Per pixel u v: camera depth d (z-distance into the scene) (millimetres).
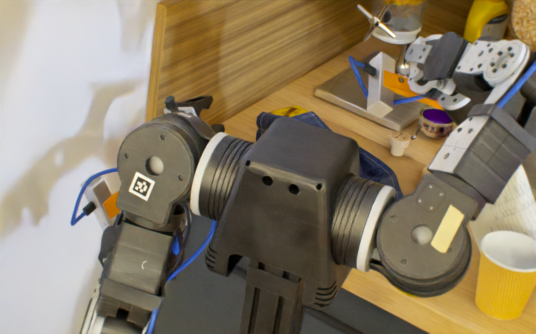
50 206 1751
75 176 1773
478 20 2196
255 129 2025
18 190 1674
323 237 1335
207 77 1929
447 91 1514
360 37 2341
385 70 1633
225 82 1982
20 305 1789
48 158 1701
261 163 1327
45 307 1846
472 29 2206
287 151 1350
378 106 1602
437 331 1688
